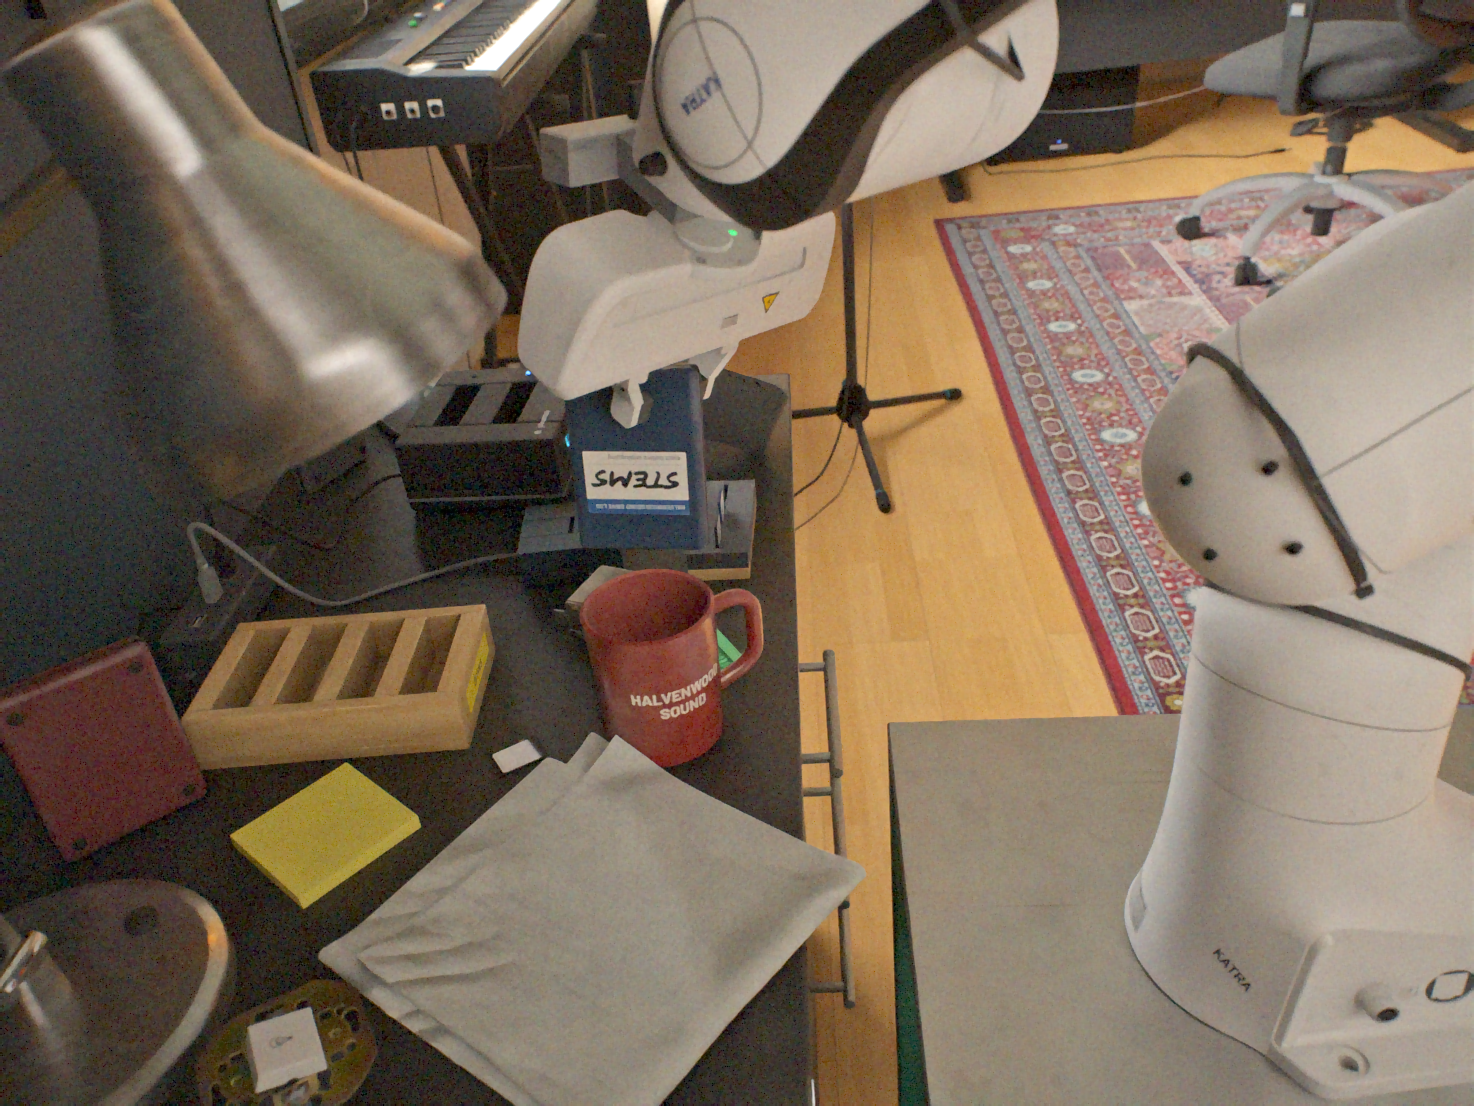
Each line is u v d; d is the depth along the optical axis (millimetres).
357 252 371
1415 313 415
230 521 1125
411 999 597
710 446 1092
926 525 2387
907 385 2942
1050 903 718
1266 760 564
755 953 600
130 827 724
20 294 856
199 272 359
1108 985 669
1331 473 414
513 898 652
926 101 446
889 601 2177
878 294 3476
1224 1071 624
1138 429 2637
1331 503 414
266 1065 544
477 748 765
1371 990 607
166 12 361
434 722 753
